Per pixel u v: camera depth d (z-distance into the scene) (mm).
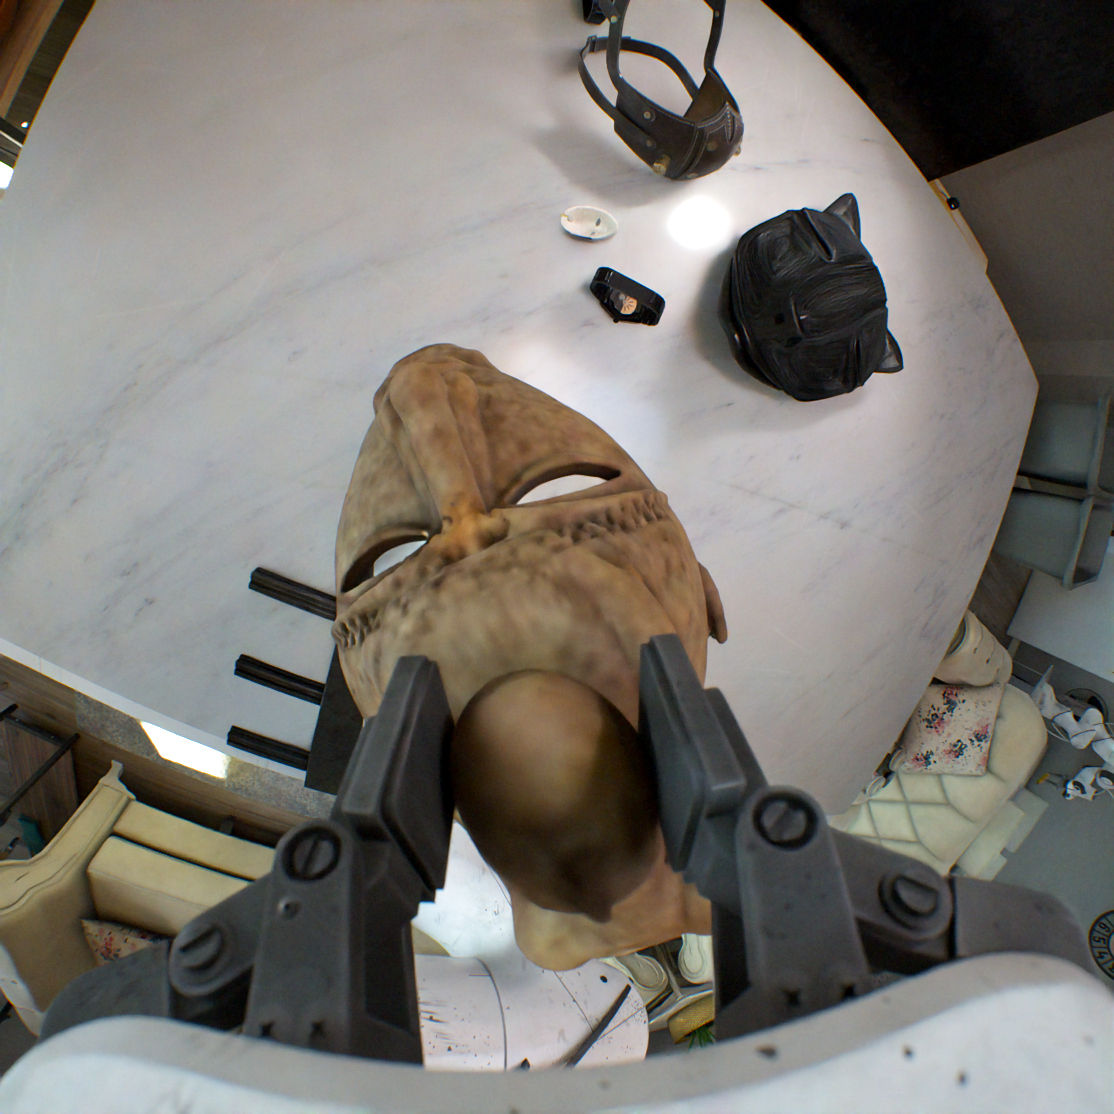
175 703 404
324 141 296
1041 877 1695
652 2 314
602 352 441
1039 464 826
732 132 310
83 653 350
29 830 840
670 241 423
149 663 383
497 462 163
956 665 1044
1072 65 289
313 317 353
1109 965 1087
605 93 349
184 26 201
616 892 68
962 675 1131
